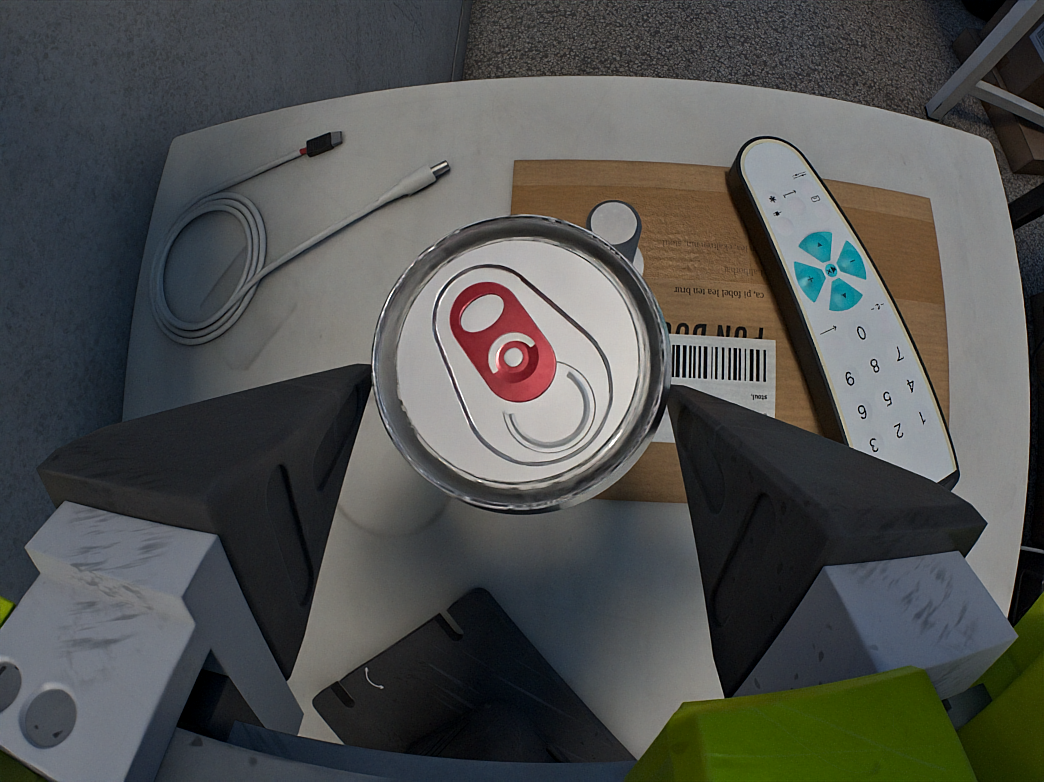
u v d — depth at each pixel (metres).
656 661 0.218
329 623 0.245
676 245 0.227
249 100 0.395
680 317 0.224
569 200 0.236
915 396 0.183
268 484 0.054
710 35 0.986
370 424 0.248
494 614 0.222
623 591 0.223
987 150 0.202
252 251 0.267
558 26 1.048
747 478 0.062
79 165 0.232
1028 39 0.593
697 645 0.215
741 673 0.055
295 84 0.463
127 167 0.274
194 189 0.282
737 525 0.063
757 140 0.205
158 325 0.278
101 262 0.267
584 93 0.244
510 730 0.195
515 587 0.231
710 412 0.080
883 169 0.215
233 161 0.278
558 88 0.247
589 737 0.210
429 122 0.257
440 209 0.251
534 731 0.209
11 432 0.204
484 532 0.236
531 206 0.239
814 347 0.194
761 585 0.054
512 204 0.241
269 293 0.264
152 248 0.285
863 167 0.217
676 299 0.225
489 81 0.253
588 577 0.226
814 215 0.198
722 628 0.063
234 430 0.056
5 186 0.179
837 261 0.194
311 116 0.271
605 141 0.240
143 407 0.276
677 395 0.094
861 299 0.191
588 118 0.243
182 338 0.270
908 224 0.207
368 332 0.252
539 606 0.229
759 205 0.202
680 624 0.218
